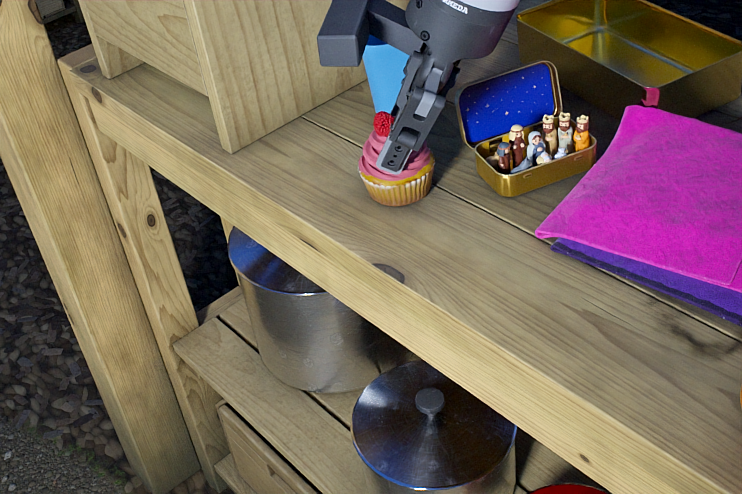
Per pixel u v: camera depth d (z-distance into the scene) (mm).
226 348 1378
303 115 955
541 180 781
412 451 1035
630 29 957
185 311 1402
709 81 817
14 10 1146
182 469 1619
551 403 628
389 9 724
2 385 1912
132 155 1245
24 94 1192
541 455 1133
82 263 1339
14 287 2178
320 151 894
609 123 852
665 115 793
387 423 1072
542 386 627
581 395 601
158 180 2461
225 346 1382
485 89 816
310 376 1255
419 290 709
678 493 583
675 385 595
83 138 1269
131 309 1424
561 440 663
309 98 952
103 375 1457
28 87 1193
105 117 1149
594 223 711
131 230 1287
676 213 694
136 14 940
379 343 1234
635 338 633
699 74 805
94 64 1142
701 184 717
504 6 670
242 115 905
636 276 670
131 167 1251
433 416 1065
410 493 1021
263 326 1250
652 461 569
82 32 3370
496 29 685
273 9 884
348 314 1188
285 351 1247
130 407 1493
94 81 1102
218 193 967
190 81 910
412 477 1014
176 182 1054
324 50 683
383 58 842
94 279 1362
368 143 801
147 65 1115
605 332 642
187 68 901
